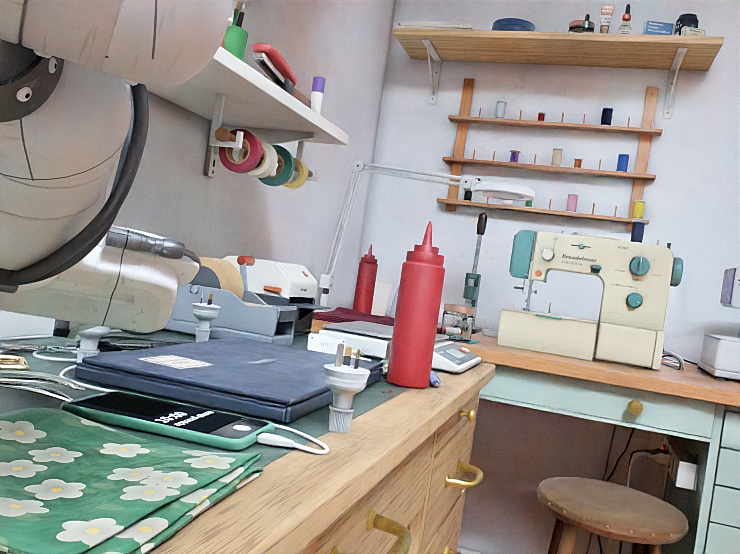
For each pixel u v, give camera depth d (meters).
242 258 1.084
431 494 0.877
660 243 1.953
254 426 0.517
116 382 0.609
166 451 0.426
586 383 1.441
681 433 1.384
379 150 2.219
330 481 0.439
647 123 1.964
